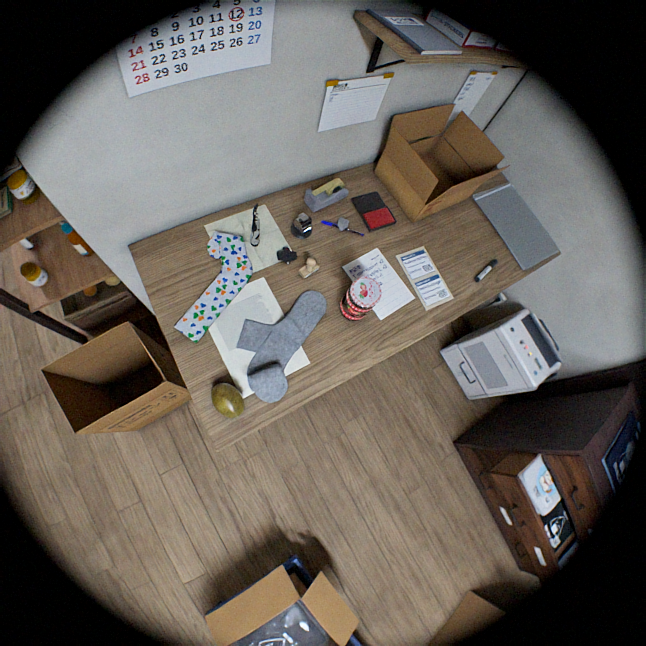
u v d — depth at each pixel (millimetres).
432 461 1633
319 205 974
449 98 950
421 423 1686
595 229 1022
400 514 1526
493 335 1384
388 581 1418
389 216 1022
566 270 1208
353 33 589
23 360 1440
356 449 1591
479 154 995
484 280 1027
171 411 1503
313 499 1487
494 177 1200
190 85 546
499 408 1752
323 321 889
